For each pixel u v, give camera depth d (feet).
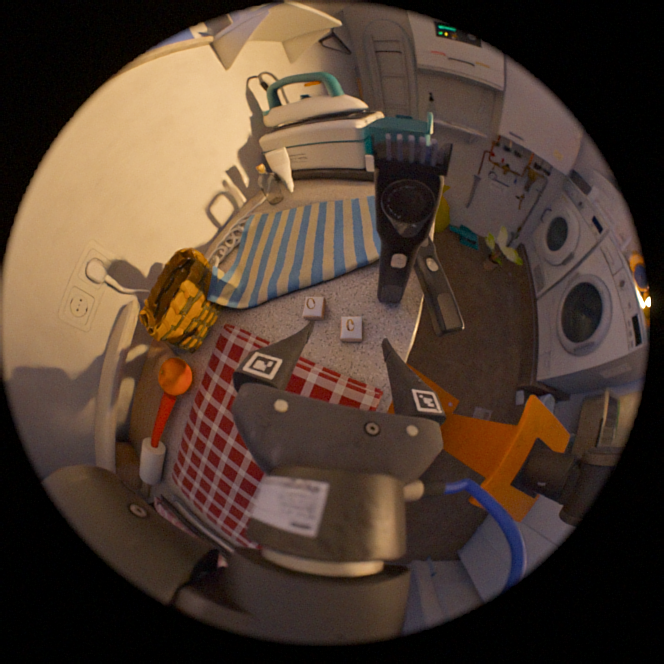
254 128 0.918
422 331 3.443
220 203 1.106
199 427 0.666
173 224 0.847
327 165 1.034
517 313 2.938
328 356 0.693
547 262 1.916
